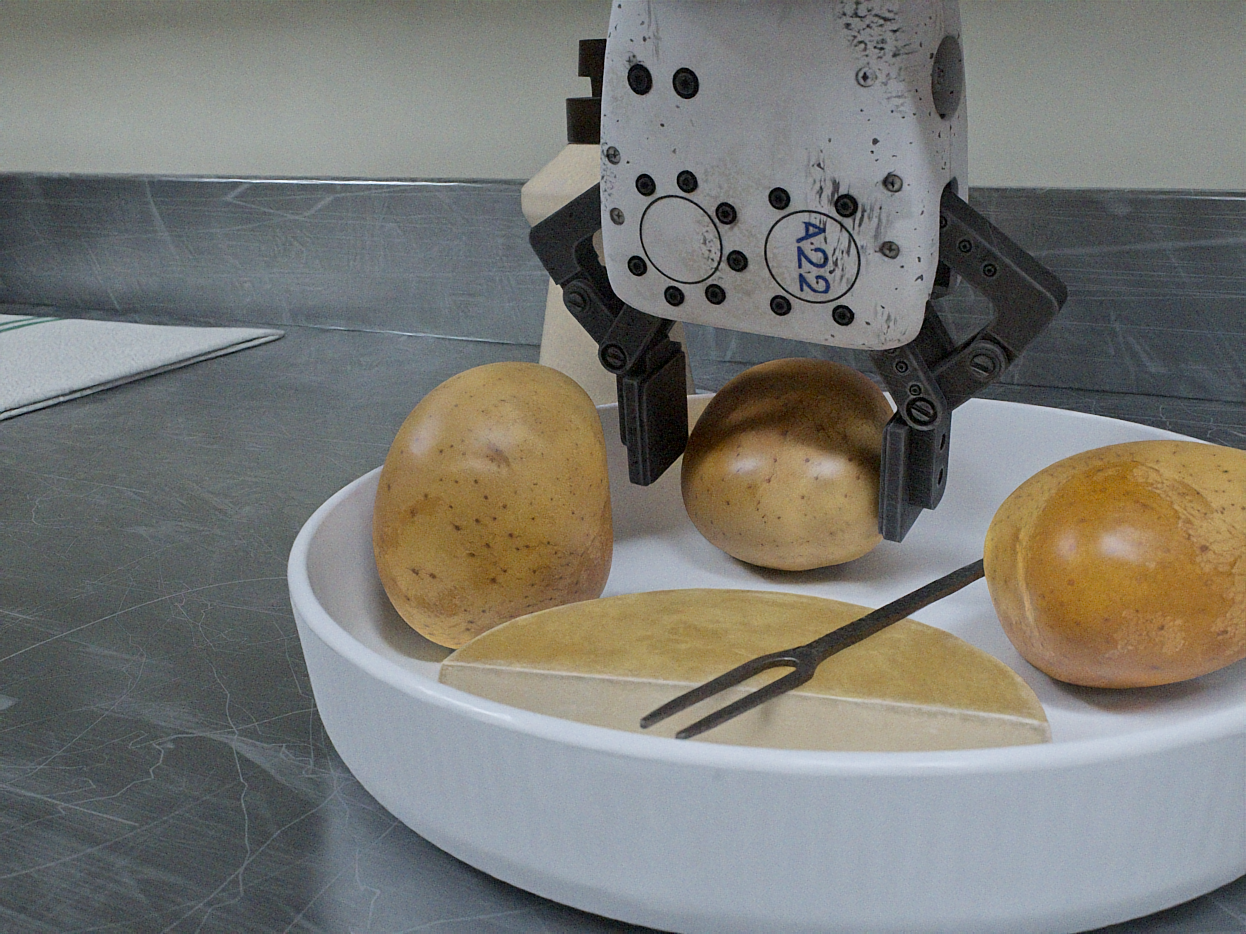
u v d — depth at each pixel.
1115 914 0.257
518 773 0.259
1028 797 0.239
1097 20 0.682
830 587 0.436
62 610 0.451
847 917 0.249
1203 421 0.633
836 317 0.378
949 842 0.241
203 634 0.428
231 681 0.395
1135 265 0.667
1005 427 0.472
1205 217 0.646
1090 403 0.671
